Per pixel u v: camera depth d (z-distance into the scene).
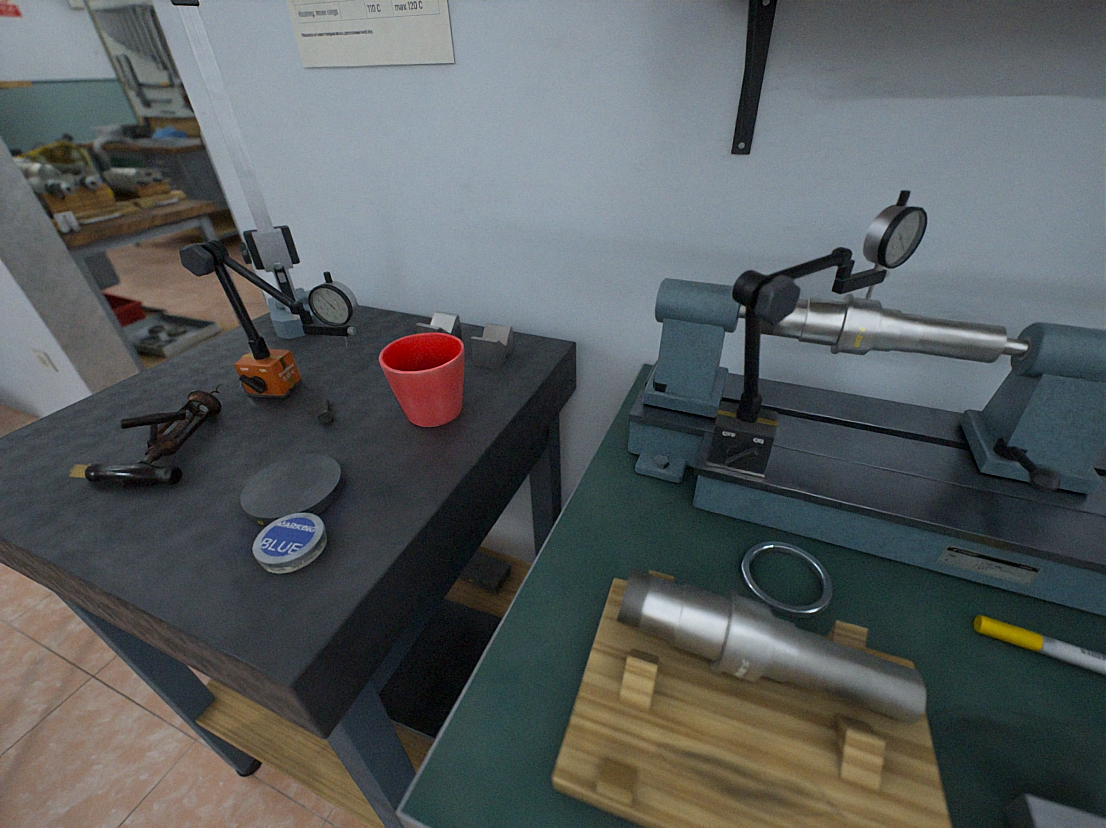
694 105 0.653
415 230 0.929
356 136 0.869
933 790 0.341
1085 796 0.351
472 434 0.646
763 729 0.374
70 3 5.045
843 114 0.599
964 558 0.482
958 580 0.497
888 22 0.542
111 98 5.522
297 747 0.903
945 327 0.495
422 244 0.940
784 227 0.689
